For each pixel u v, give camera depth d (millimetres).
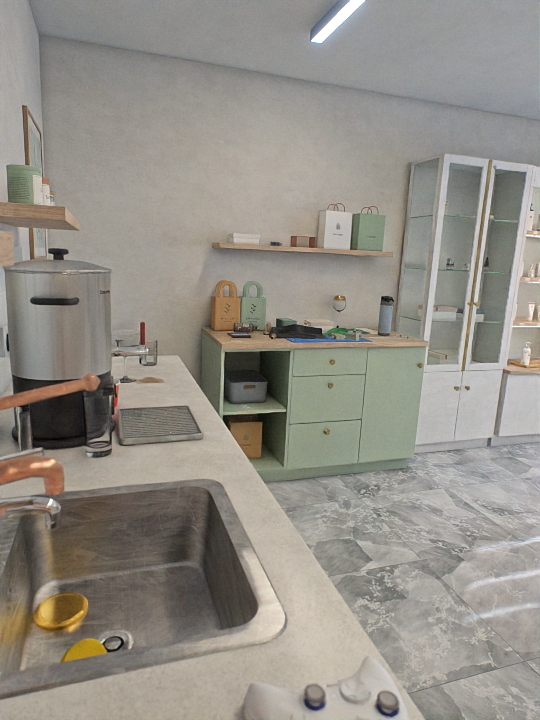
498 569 2216
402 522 2580
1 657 624
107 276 1125
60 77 2646
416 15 2196
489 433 3649
